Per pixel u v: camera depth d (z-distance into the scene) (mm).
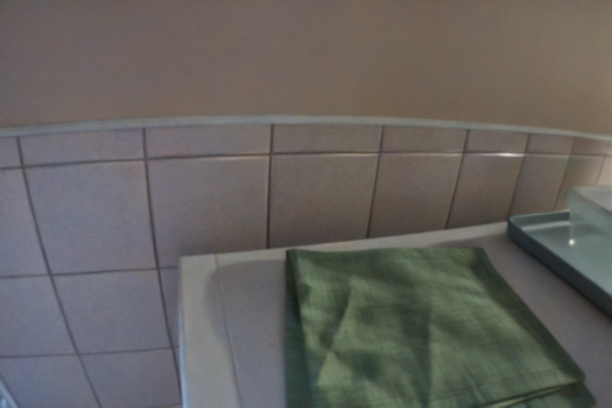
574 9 337
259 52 267
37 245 262
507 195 405
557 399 155
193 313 206
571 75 374
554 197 440
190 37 247
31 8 201
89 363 325
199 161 280
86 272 288
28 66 216
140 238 290
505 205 411
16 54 209
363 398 157
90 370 329
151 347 339
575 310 224
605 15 354
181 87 260
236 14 250
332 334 194
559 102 384
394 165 337
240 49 262
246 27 256
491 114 358
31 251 262
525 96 363
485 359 179
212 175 288
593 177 457
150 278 308
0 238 249
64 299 289
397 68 306
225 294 225
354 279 244
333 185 326
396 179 344
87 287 292
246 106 281
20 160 234
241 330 198
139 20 230
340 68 291
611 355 182
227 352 182
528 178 406
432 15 294
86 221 269
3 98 218
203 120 269
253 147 289
